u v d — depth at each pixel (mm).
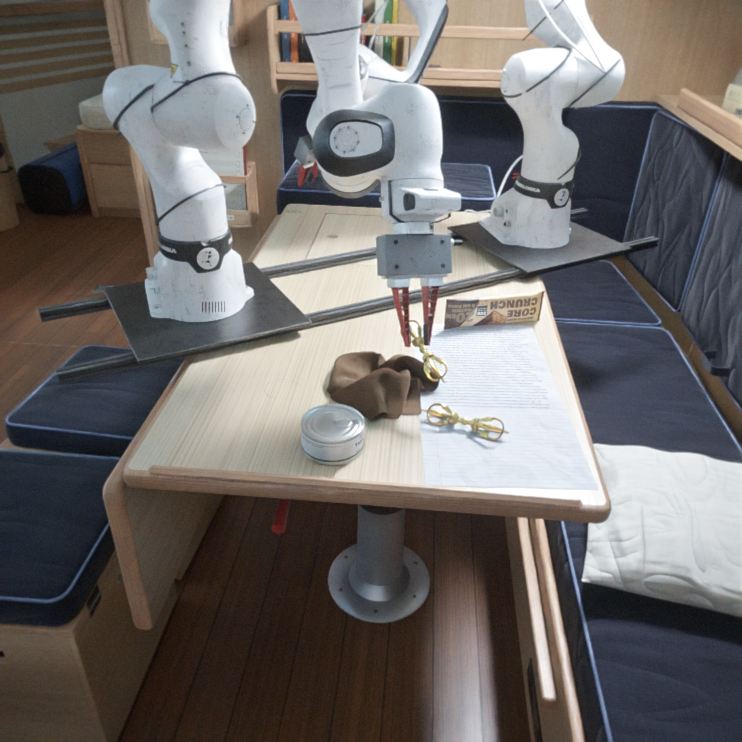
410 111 895
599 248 1479
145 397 1523
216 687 1401
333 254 1488
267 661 1453
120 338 2630
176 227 1076
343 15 918
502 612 1573
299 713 1357
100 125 3523
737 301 1505
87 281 3068
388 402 981
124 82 1005
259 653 1469
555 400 1014
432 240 944
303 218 1684
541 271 1414
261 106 2211
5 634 1102
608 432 1444
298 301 1284
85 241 3478
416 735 1325
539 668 1113
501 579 1655
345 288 1339
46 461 1334
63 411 1478
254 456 888
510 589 1630
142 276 3129
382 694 1395
